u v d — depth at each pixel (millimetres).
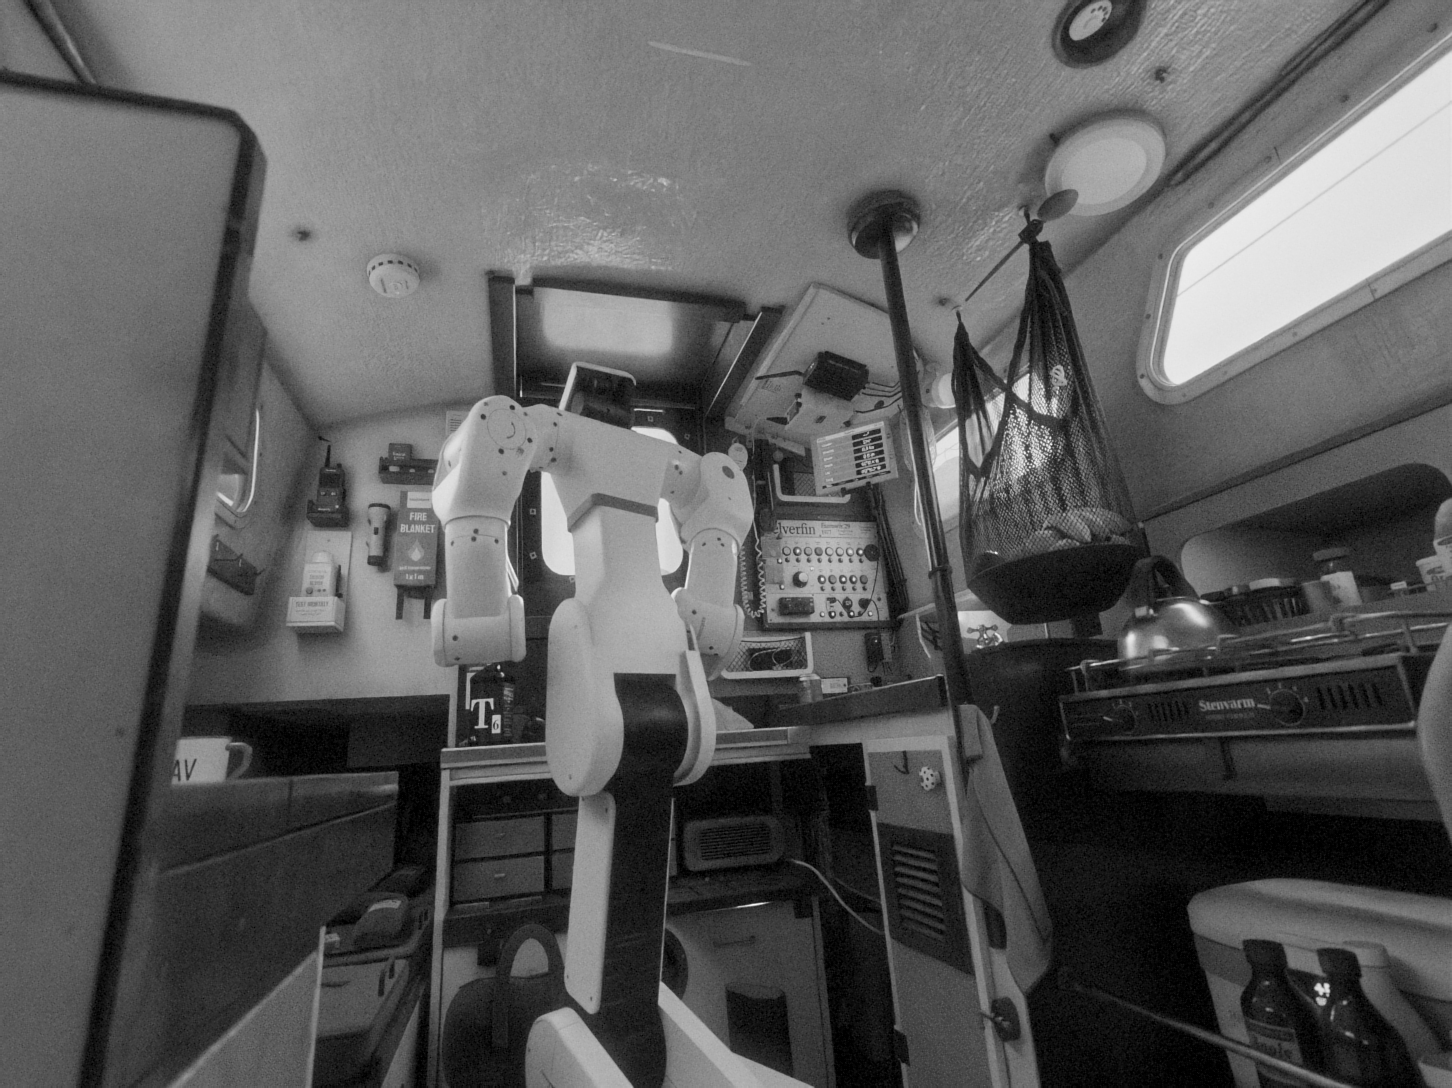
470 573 935
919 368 1806
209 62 956
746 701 1975
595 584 1031
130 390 381
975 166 1278
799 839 1916
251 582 1635
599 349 2008
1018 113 1174
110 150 418
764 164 1307
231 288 411
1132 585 1047
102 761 329
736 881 1514
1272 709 766
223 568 1480
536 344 1963
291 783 551
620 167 1296
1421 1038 704
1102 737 1014
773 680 2025
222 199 427
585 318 1863
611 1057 893
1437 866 975
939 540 1201
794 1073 1450
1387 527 1336
